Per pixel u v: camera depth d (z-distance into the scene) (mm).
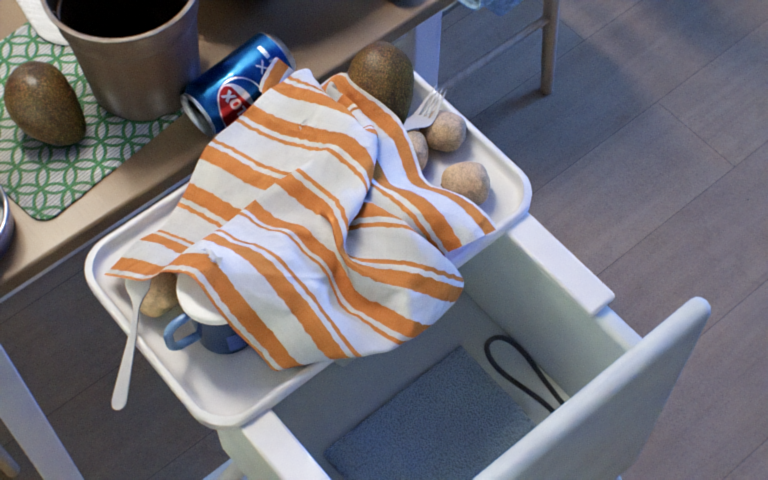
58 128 1283
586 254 2106
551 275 1226
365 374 1395
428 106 1288
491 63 2319
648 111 2260
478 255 1355
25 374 1997
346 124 1229
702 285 2075
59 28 1203
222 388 1169
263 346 1137
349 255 1169
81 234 1274
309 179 1200
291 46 1395
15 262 1253
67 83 1292
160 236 1235
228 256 1115
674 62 2318
